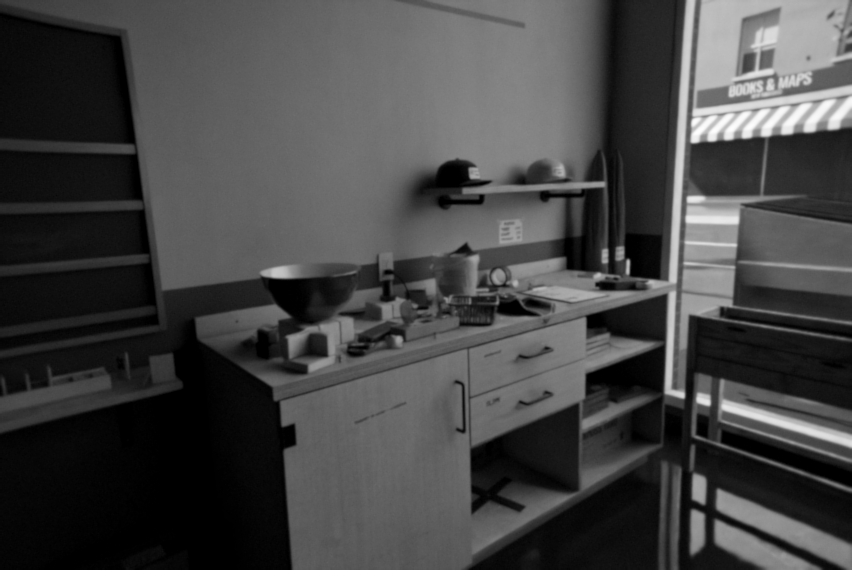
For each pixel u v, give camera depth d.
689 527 2.228
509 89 2.580
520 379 1.936
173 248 1.754
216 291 1.853
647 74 2.901
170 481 1.839
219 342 1.763
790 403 3.355
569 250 3.013
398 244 2.293
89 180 1.584
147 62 1.650
